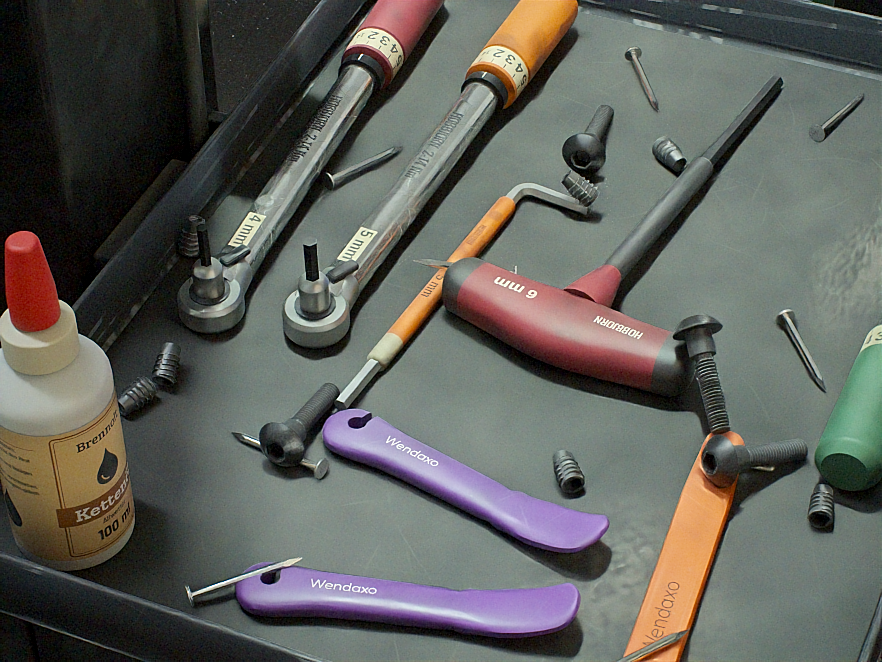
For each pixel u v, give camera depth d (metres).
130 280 0.847
